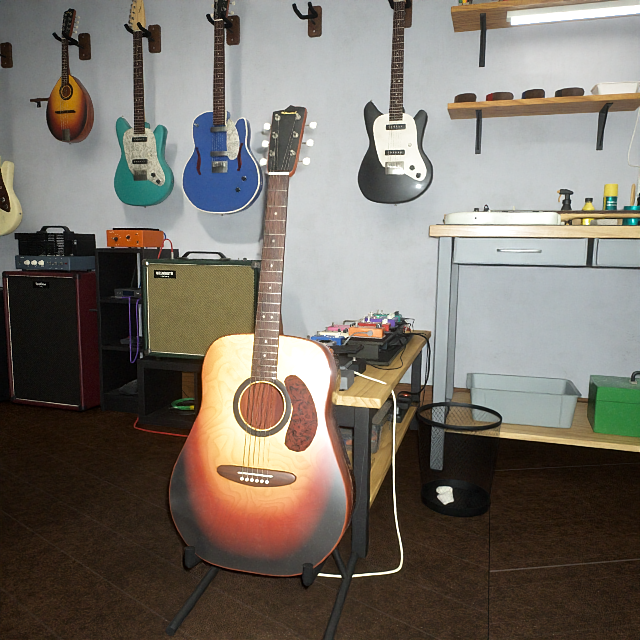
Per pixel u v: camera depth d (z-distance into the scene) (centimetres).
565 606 130.0
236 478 118.2
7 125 312.7
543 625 123.4
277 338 119.2
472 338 252.6
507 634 120.3
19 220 301.0
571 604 130.8
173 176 273.3
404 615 126.2
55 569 142.0
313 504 115.1
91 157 299.3
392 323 202.0
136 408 273.3
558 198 226.6
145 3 279.6
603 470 210.8
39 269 273.6
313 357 117.8
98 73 292.0
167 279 250.4
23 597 130.6
